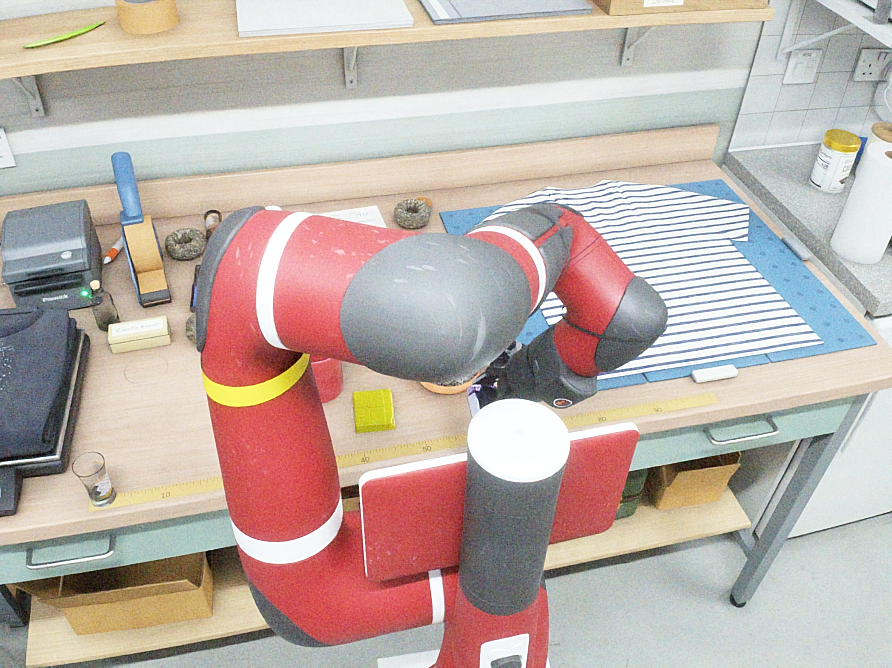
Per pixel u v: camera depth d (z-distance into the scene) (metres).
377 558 0.707
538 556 0.673
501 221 0.651
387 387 1.315
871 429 1.813
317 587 0.746
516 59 1.654
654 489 1.959
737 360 1.376
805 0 1.703
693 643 1.914
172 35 1.280
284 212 0.556
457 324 0.489
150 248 1.446
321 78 1.582
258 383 0.598
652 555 2.101
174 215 1.687
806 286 1.541
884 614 1.963
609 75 1.731
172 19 1.301
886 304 1.509
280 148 1.663
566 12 1.380
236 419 0.611
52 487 1.148
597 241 0.873
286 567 0.719
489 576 0.683
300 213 0.557
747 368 1.368
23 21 1.342
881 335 1.568
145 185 1.625
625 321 0.858
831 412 1.443
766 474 1.975
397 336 0.495
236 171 1.669
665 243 1.635
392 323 0.494
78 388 1.265
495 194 1.790
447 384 1.274
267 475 0.648
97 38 1.271
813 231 1.680
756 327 1.436
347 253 0.515
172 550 1.253
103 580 1.769
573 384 0.927
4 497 1.099
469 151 1.757
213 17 1.344
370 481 0.634
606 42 1.676
